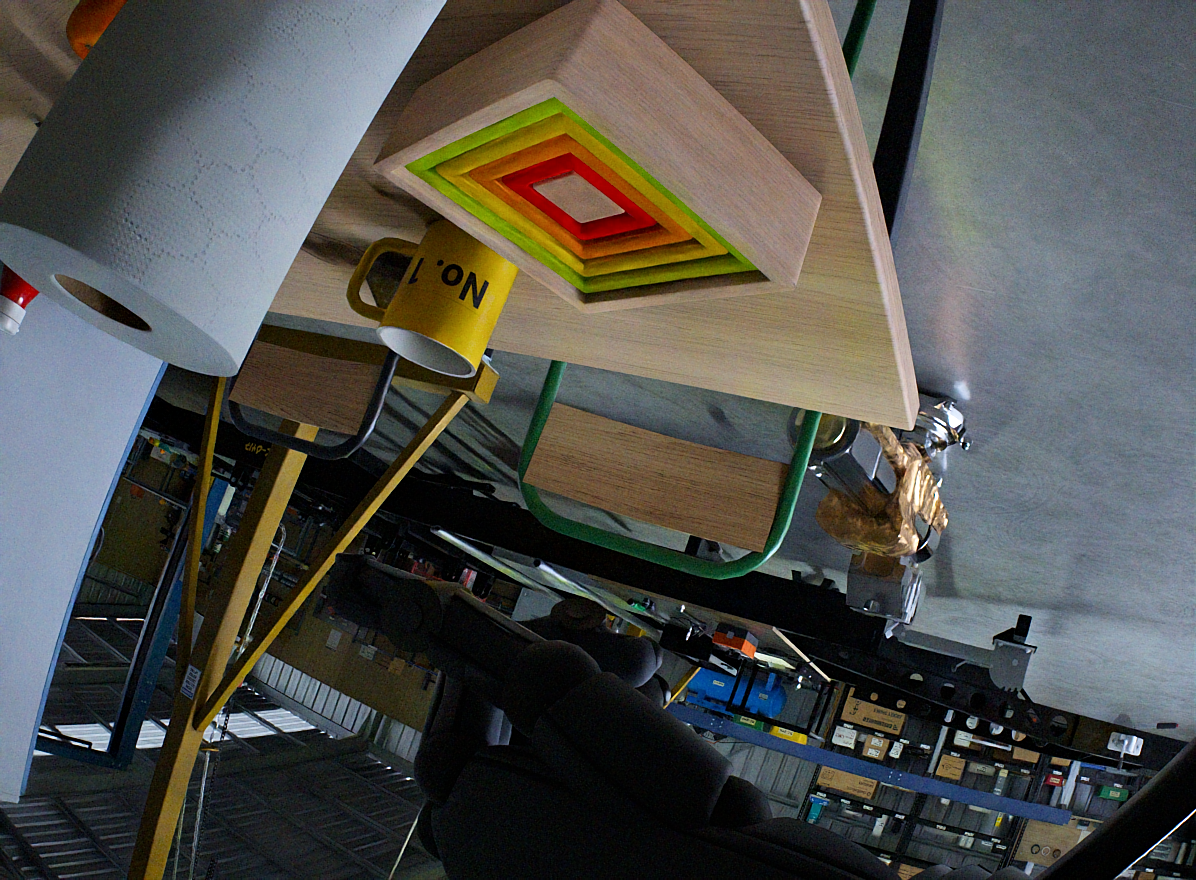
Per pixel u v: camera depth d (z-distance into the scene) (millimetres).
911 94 772
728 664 5013
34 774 7616
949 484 2976
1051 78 1145
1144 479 2290
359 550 12587
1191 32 891
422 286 649
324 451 1423
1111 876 94
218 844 8060
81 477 1594
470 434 4879
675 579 3774
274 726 11919
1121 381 1873
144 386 1702
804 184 464
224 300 246
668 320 710
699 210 422
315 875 8166
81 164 211
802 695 10322
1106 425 2105
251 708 12498
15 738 1479
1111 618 3778
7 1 490
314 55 249
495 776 147
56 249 214
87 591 13640
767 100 414
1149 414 1946
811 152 441
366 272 684
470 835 146
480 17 422
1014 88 1208
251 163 241
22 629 1492
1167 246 1360
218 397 3374
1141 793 95
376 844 9428
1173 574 2899
